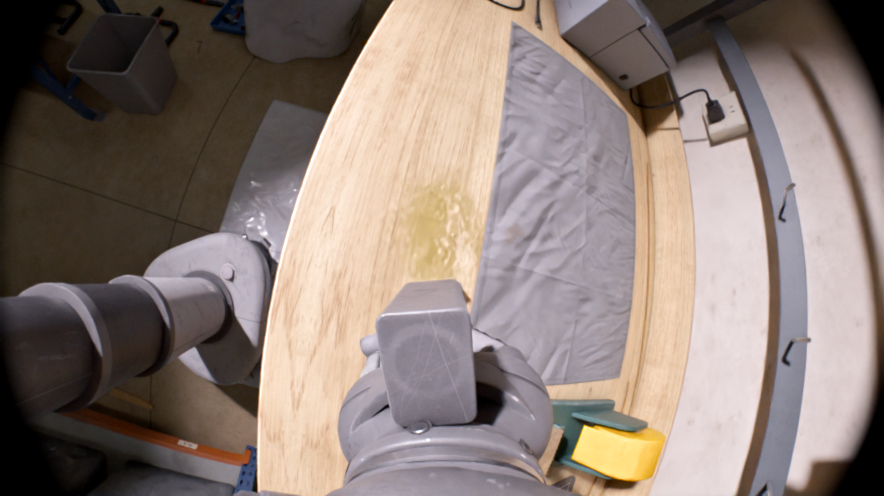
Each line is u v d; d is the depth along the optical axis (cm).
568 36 40.9
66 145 45.7
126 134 59.4
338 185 22.9
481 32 32.4
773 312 25.1
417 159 26.3
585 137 39.1
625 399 39.4
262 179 87.0
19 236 35.8
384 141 25.0
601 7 32.1
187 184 73.1
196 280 47.2
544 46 38.4
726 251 35.3
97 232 53.5
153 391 58.6
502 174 30.5
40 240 40.5
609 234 39.1
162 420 58.1
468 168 28.7
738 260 32.8
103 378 13.3
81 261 49.4
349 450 5.1
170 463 49.1
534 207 32.1
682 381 34.6
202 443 64.0
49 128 41.3
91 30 33.0
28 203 37.9
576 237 35.1
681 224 42.6
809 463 13.7
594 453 25.1
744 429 23.3
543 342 31.1
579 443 27.5
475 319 27.3
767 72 26.9
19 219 35.9
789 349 19.0
